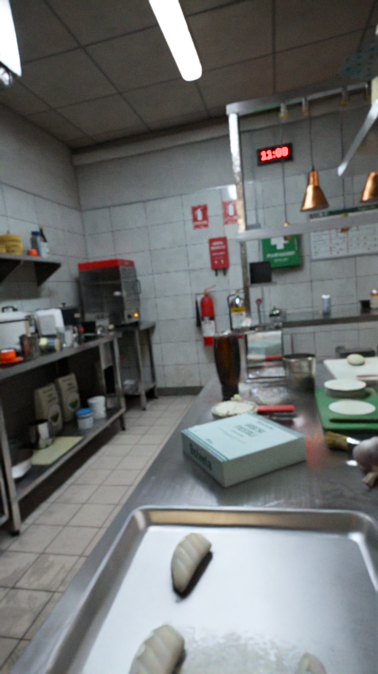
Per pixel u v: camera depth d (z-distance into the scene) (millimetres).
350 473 542
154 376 4084
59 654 294
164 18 2145
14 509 1898
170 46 2538
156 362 4157
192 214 3819
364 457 521
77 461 2720
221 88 3124
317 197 2250
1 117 2992
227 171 3685
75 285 3866
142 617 337
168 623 329
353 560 378
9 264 2728
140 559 410
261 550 404
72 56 2539
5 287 2877
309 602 335
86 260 4127
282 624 317
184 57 2507
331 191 3497
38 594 1519
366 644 294
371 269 3518
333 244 3556
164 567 394
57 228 3622
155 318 4082
